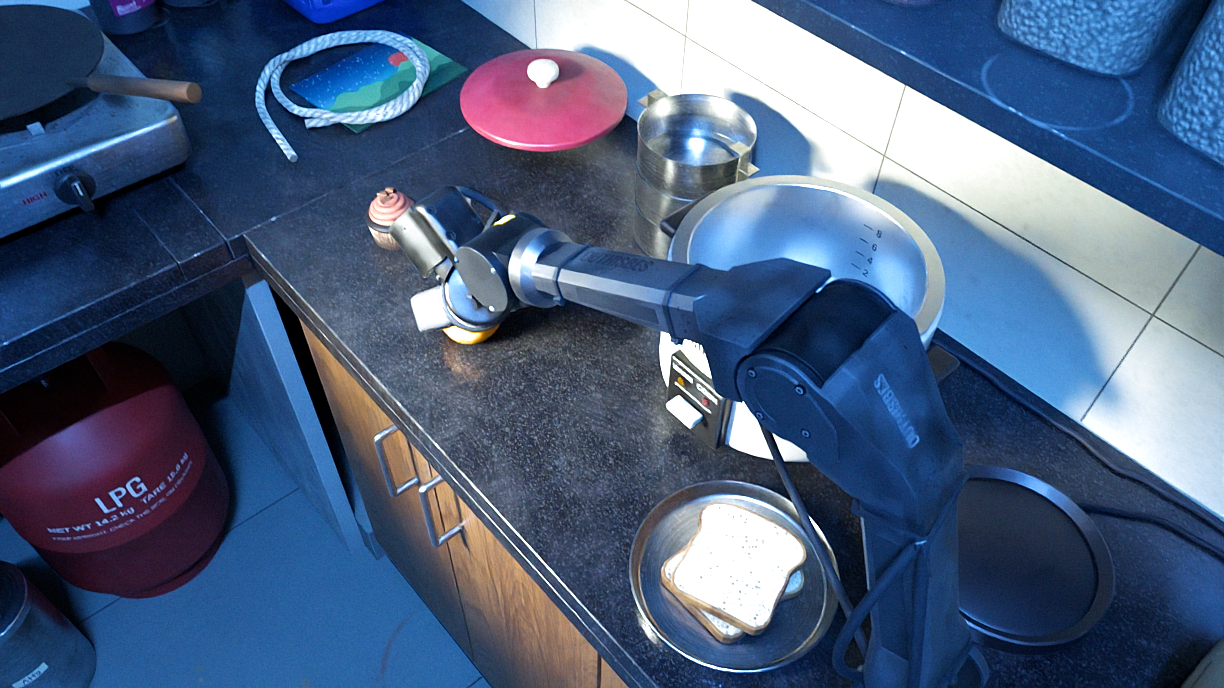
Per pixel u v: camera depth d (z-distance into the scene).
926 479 0.502
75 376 1.444
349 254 1.107
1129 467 0.932
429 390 0.977
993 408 0.976
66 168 1.074
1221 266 0.776
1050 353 0.953
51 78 1.097
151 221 1.137
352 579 1.751
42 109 1.124
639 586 0.835
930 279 0.852
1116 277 0.854
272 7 1.457
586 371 0.998
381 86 1.322
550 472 0.915
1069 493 0.911
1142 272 0.832
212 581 1.744
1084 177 0.570
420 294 0.839
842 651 0.560
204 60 1.360
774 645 0.803
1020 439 0.951
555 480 0.909
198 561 1.736
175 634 1.677
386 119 1.270
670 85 1.199
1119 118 0.578
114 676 1.628
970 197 0.931
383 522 1.534
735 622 0.792
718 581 0.812
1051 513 0.877
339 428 1.413
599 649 0.851
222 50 1.377
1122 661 0.803
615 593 0.834
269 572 1.758
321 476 1.578
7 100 1.067
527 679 1.282
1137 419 0.914
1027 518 0.873
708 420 0.875
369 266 1.094
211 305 1.540
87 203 1.082
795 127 1.066
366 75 1.339
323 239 1.122
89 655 1.617
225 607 1.712
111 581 1.593
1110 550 0.871
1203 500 0.904
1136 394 0.900
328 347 1.080
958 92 0.606
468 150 1.238
